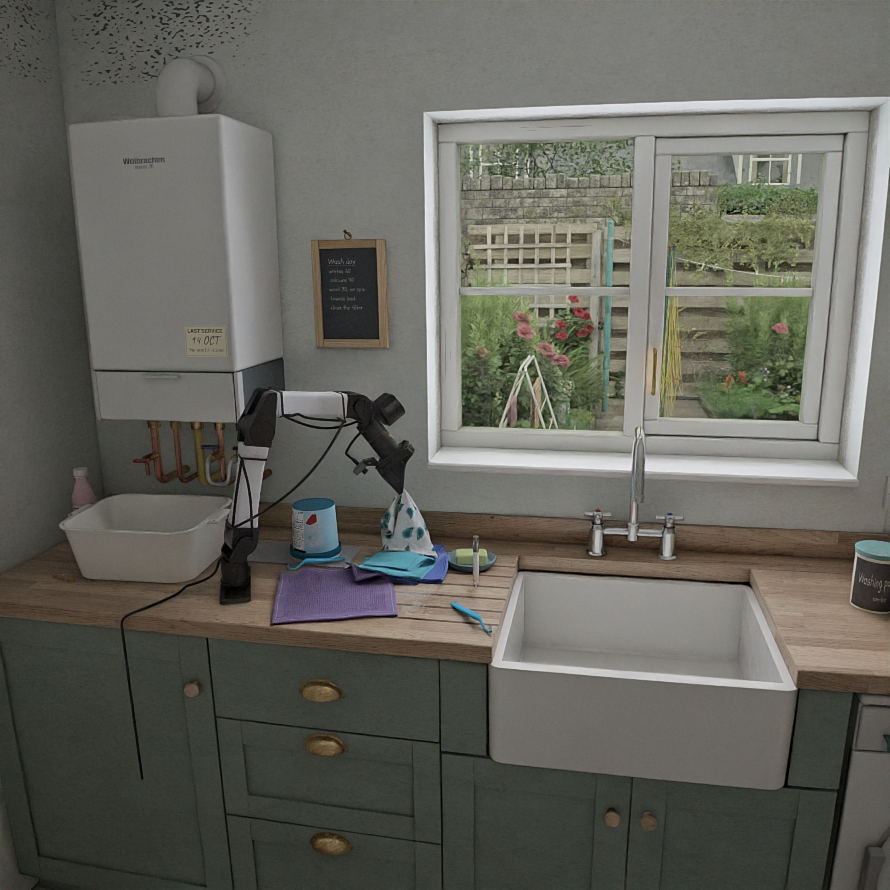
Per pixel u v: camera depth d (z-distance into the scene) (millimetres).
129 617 1698
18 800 1925
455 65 1885
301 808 1754
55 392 2128
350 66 1933
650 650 1978
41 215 2040
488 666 1570
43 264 2058
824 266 2004
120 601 1760
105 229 1839
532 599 2010
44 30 2008
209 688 1724
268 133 1978
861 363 1920
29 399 2028
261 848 1814
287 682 1680
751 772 1496
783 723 1460
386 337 2047
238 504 1781
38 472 2072
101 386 1940
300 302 2102
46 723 1855
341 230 2035
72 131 1798
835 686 1427
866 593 1656
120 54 2038
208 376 1877
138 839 1885
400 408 1941
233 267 1820
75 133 1798
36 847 1956
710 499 2011
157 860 1889
